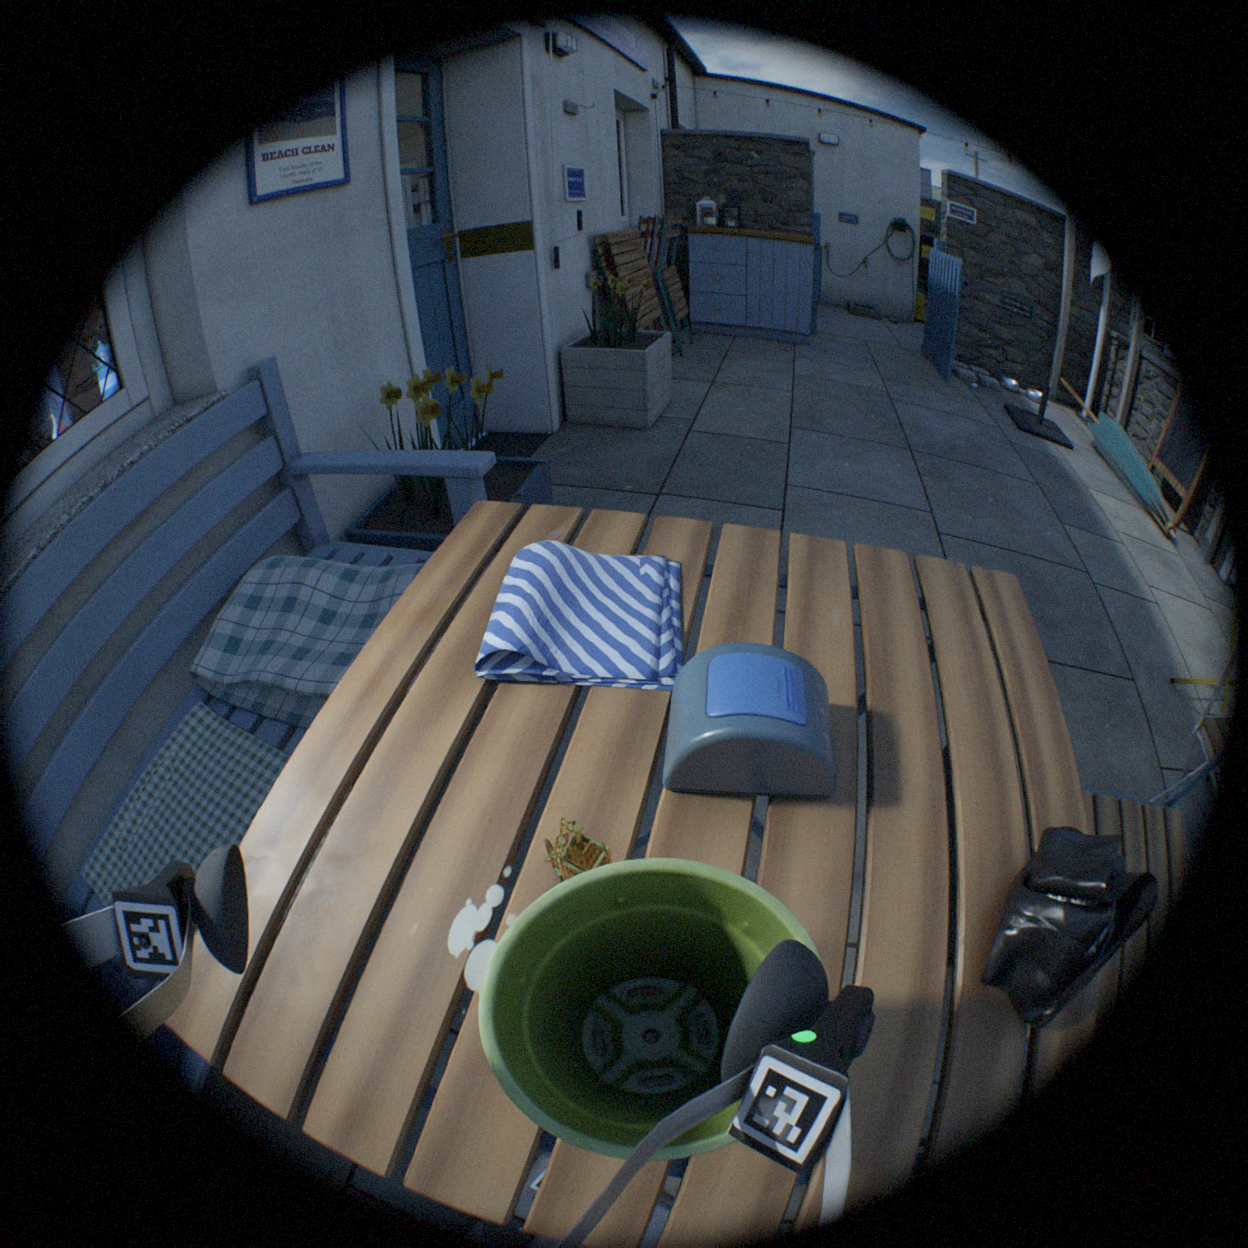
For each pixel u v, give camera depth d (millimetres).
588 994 239
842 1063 66
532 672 410
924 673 402
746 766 321
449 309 2067
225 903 129
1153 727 1111
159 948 83
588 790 350
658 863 199
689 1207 156
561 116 1697
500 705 403
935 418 2693
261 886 293
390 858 315
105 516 601
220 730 762
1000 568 1686
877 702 386
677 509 1969
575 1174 175
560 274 2194
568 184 1980
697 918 209
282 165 693
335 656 801
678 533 547
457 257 1965
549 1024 197
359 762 374
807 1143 58
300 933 272
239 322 817
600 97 1954
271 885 294
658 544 535
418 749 376
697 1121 68
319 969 256
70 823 583
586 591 473
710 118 3875
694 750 318
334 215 929
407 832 329
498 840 326
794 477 2127
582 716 393
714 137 2948
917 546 1781
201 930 103
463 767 365
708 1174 171
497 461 1502
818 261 3501
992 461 2326
